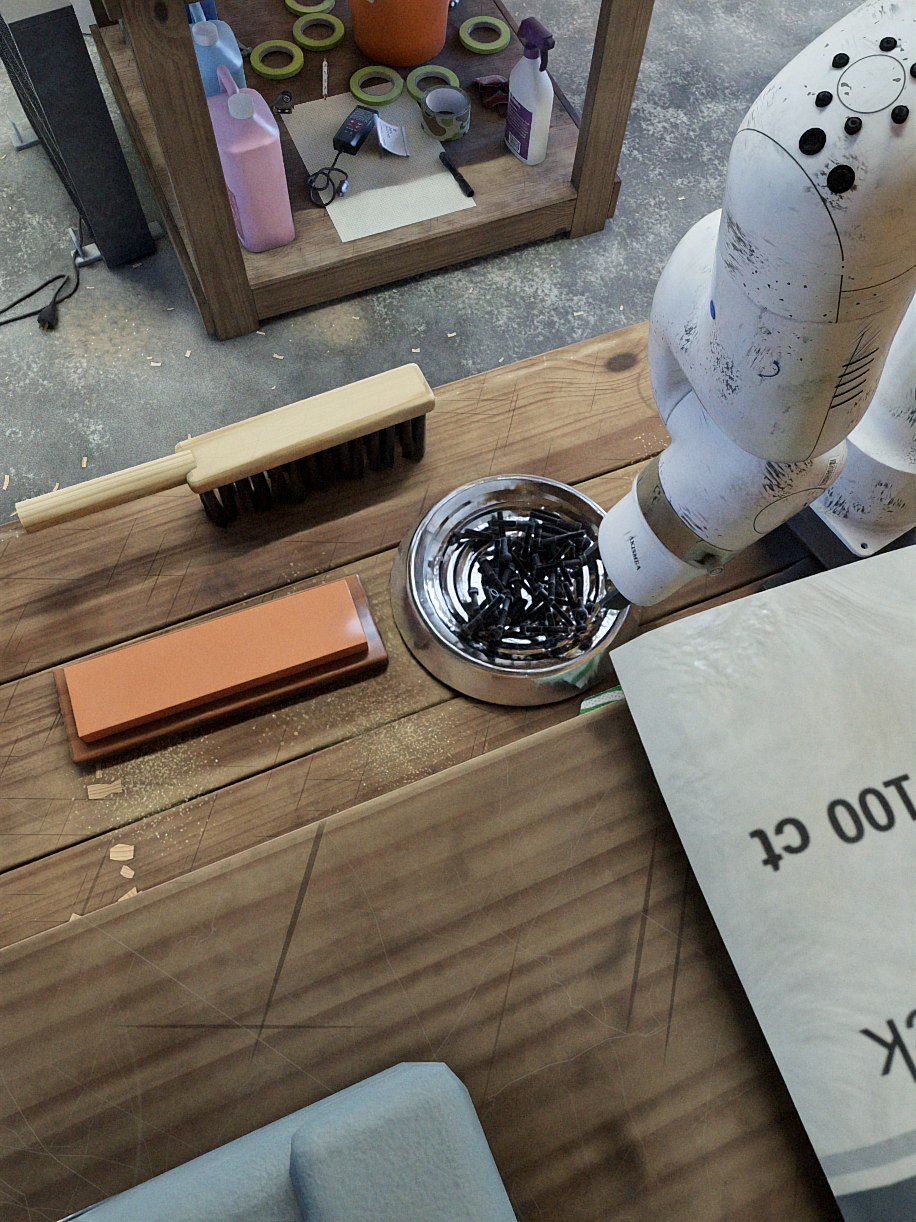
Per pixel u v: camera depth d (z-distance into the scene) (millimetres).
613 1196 163
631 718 200
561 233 2102
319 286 1912
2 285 1976
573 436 761
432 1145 108
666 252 2091
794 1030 163
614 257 2078
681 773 182
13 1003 172
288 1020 173
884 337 364
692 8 2454
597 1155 165
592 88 1772
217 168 1583
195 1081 168
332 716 654
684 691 186
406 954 178
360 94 2057
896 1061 157
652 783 194
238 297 1851
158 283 1996
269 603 655
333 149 2000
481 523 703
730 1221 162
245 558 703
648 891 185
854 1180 155
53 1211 159
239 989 174
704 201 2162
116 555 700
